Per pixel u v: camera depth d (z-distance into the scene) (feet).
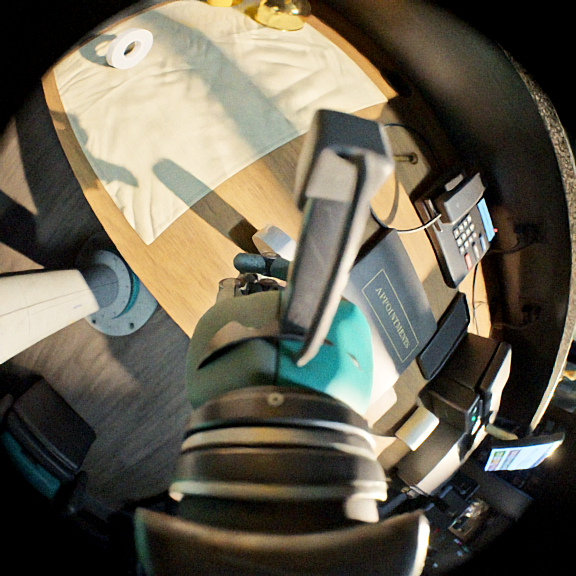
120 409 2.883
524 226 0.983
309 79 0.787
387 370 1.050
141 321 2.775
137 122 0.604
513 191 0.929
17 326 0.602
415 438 1.106
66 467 1.437
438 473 1.203
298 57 0.746
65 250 2.328
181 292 0.778
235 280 0.472
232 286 0.446
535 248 0.977
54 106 0.379
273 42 0.687
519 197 0.906
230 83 0.690
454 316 1.259
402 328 1.040
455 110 0.902
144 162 0.656
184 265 0.770
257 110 0.752
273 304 0.256
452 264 1.100
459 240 1.058
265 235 0.661
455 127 1.016
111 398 2.817
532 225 0.901
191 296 0.792
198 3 0.448
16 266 1.884
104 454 2.768
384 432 1.241
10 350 0.528
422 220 1.070
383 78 0.906
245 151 0.771
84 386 2.622
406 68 0.900
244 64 0.680
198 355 0.249
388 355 1.035
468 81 0.623
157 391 3.086
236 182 0.784
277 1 0.437
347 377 0.202
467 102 0.768
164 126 0.649
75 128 0.489
